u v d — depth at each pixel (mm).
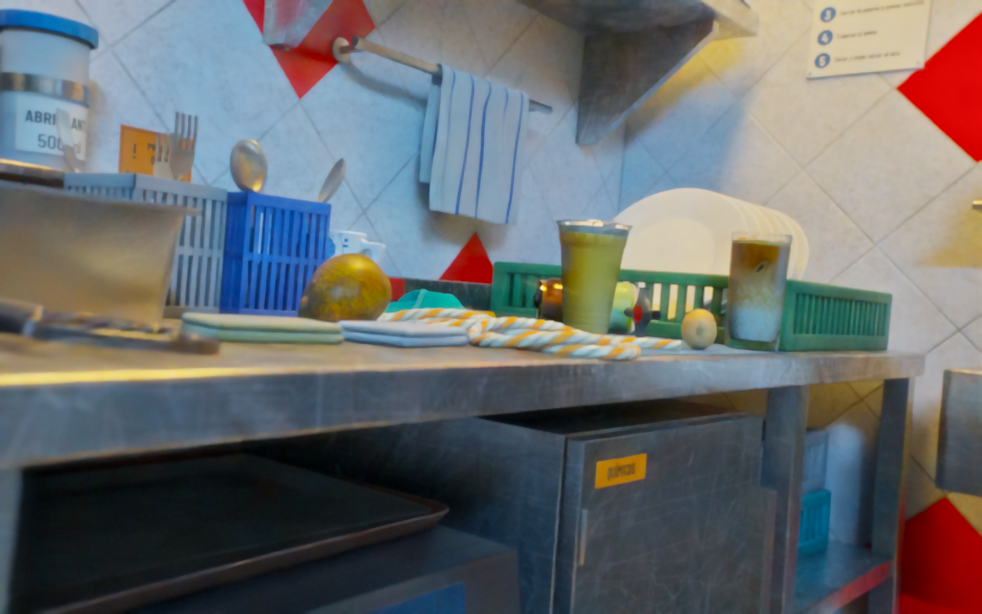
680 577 1071
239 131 1285
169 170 1034
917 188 1725
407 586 746
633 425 1009
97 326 594
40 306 575
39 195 672
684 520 1070
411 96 1543
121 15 1146
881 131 1765
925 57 1727
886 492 1656
